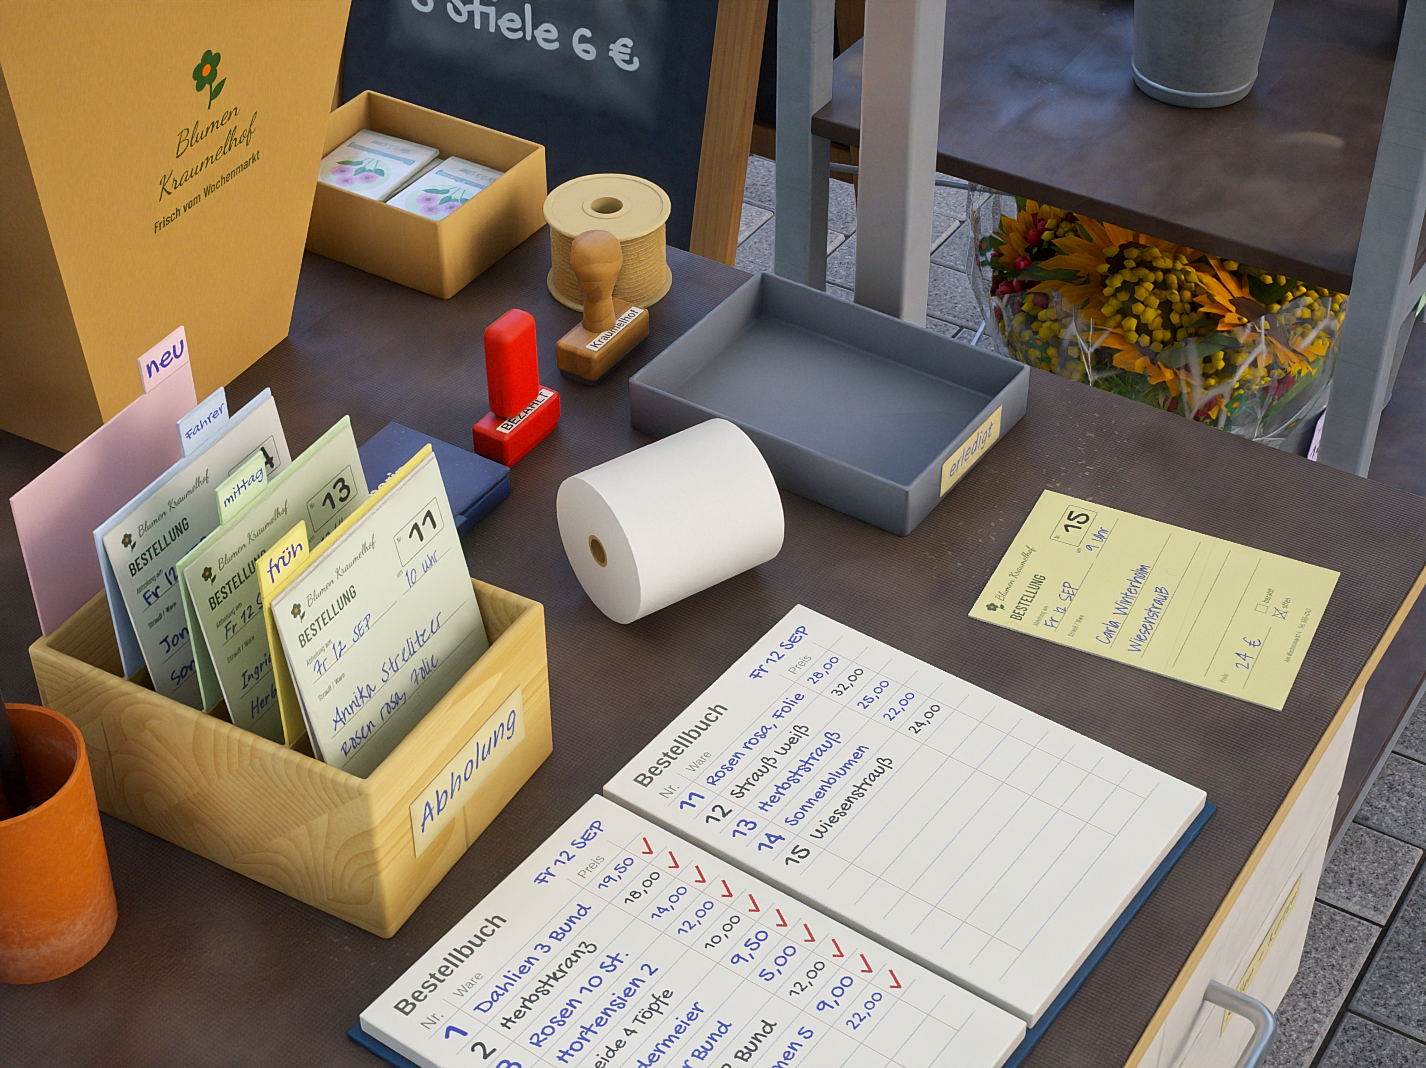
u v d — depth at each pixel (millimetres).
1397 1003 2018
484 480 1133
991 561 1109
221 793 925
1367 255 1435
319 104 1178
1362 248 1434
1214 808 978
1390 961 2054
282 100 1144
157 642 921
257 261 1194
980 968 898
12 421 1181
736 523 1053
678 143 2385
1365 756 2054
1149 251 1692
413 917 936
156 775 942
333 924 933
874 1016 881
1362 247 1434
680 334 1260
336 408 1208
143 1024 894
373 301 1286
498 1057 866
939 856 944
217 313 1182
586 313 1219
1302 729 1018
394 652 919
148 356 944
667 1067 862
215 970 915
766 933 913
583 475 1050
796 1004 885
